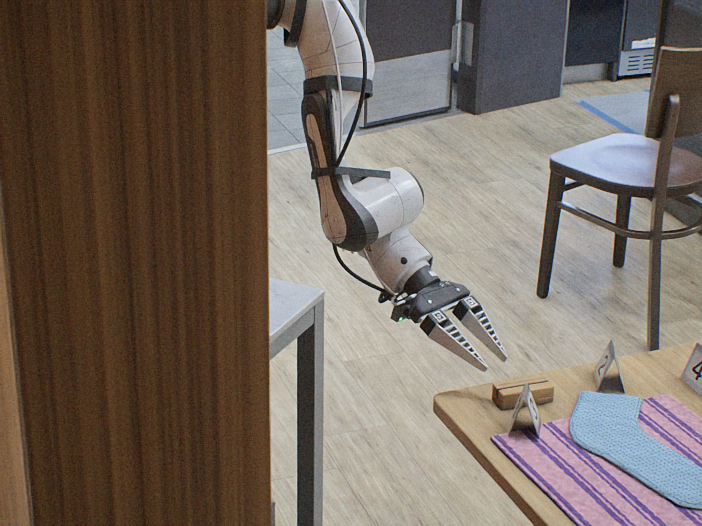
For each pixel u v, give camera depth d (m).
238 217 0.405
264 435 0.440
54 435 0.413
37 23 0.362
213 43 0.381
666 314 4.085
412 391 3.640
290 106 5.872
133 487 0.430
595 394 2.147
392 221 2.147
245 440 0.438
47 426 0.411
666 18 4.741
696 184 3.848
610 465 1.969
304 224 4.678
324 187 2.124
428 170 5.179
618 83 6.256
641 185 3.802
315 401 2.624
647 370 2.239
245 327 0.421
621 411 2.093
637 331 3.980
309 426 2.649
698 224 3.916
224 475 0.440
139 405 0.419
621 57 6.231
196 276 0.408
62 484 0.421
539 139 5.525
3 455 0.504
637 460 1.967
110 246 0.395
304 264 4.376
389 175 2.154
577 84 6.232
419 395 3.621
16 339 0.396
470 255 4.460
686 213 4.702
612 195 4.970
